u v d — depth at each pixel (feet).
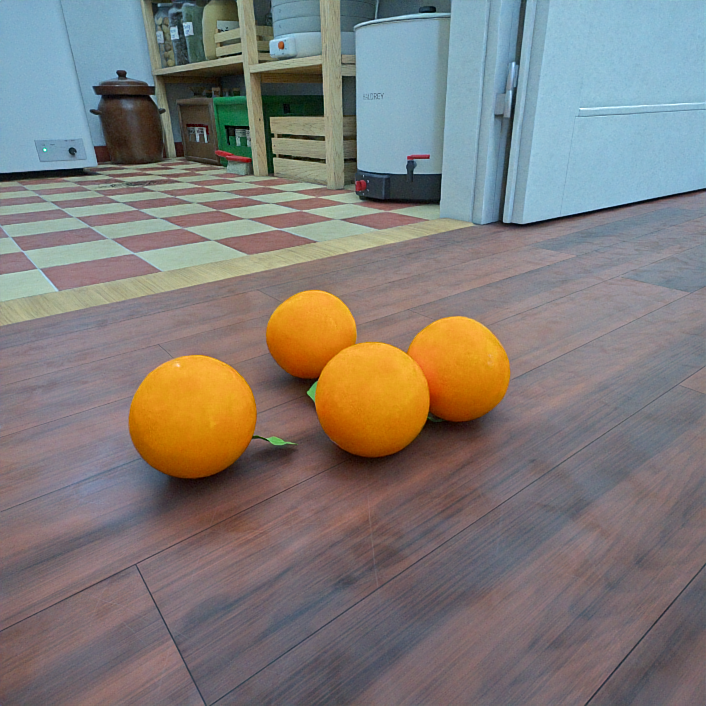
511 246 3.038
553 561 0.951
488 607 0.867
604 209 3.996
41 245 3.267
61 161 6.491
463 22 3.255
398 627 0.837
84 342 1.891
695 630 0.827
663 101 3.931
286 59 5.430
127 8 8.014
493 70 3.213
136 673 0.780
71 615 0.871
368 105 4.283
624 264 2.655
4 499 1.134
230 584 0.918
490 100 3.285
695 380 1.551
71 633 0.842
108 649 0.815
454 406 1.252
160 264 2.825
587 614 0.854
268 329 1.506
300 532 1.026
